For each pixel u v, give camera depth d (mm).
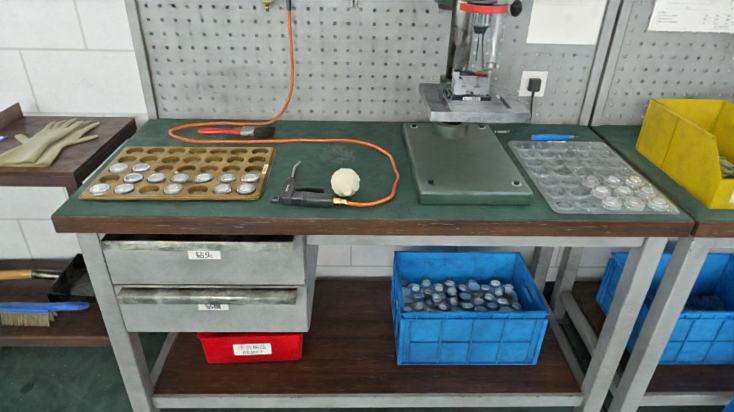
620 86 1546
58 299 1618
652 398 1457
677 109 1382
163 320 1226
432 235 1094
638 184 1213
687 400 1466
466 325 1451
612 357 1337
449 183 1140
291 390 1438
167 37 1440
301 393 1432
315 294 1810
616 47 1473
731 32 1504
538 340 1482
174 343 1586
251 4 1401
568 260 1817
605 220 1087
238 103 1544
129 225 1062
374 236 1133
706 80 1543
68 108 1574
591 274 1963
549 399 1448
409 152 1302
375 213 1086
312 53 1473
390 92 1538
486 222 1080
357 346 1594
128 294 1148
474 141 1364
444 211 1101
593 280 1979
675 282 1213
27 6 1420
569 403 1459
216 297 1149
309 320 1264
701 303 1727
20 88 1538
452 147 1324
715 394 1461
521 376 1503
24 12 1427
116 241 1066
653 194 1165
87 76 1524
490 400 1443
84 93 1551
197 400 1413
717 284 1770
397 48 1472
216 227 1070
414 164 1228
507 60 1497
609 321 1309
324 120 1579
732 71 1530
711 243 1154
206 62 1479
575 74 1524
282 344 1491
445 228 1085
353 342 1608
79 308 1519
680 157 1242
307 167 1279
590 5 1422
